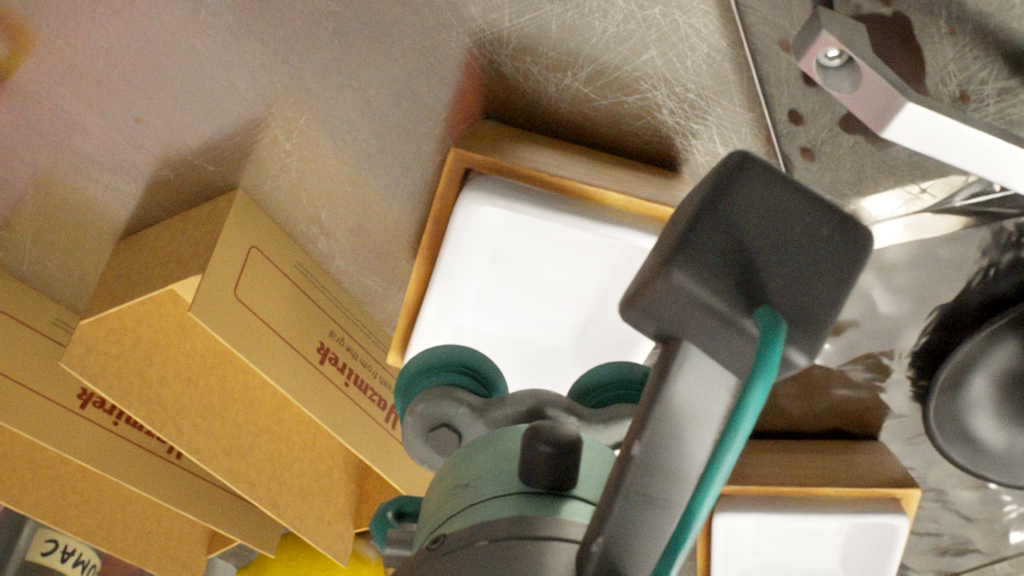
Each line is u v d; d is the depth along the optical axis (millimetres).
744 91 341
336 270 429
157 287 379
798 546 519
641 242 331
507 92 351
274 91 360
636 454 145
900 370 442
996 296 403
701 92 343
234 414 456
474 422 258
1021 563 557
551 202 328
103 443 450
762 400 120
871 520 445
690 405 143
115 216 417
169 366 431
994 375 435
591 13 324
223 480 439
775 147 358
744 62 333
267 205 403
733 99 344
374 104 360
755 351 131
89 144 388
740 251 130
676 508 146
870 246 135
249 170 390
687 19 323
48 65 361
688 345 141
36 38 352
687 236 130
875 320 420
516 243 375
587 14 325
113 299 393
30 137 388
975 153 281
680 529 127
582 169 341
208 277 367
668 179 357
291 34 341
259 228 400
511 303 397
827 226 133
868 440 481
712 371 141
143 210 412
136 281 392
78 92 369
